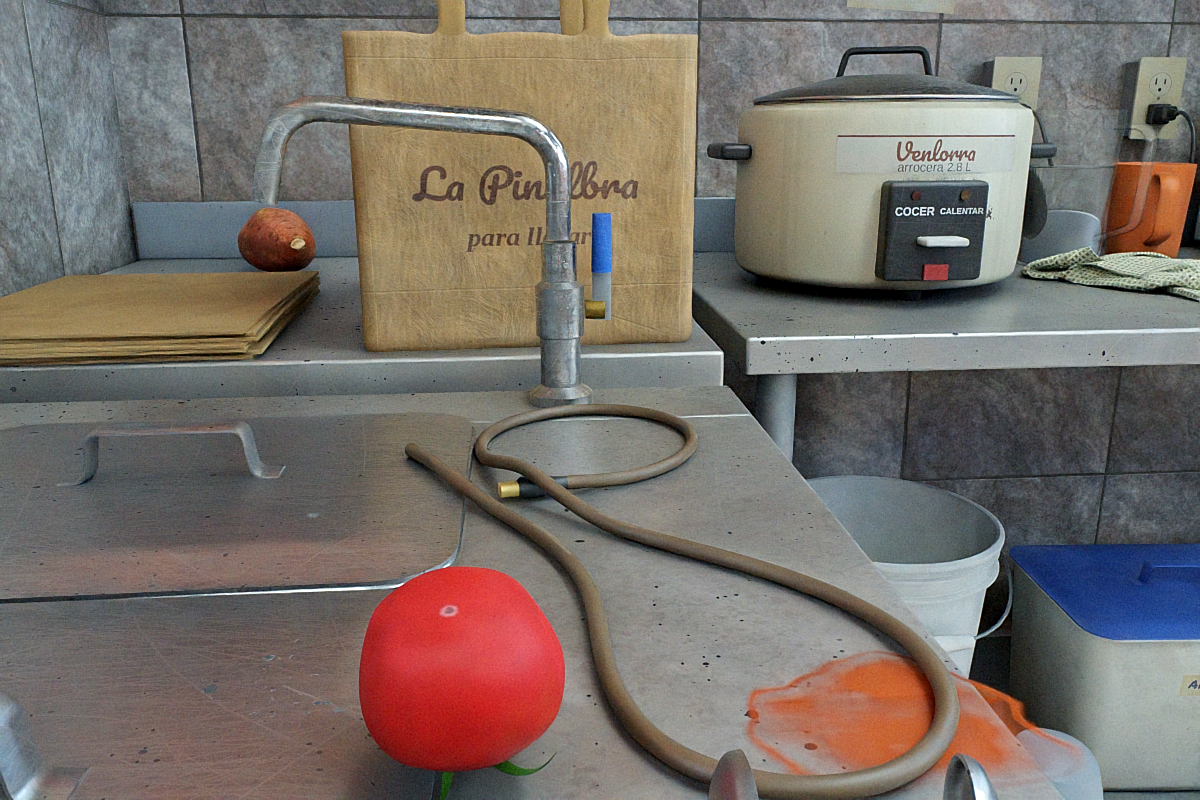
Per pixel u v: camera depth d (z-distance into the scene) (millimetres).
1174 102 1403
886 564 1083
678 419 649
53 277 1129
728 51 1372
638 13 1348
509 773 296
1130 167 1299
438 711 266
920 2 1377
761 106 1061
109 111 1295
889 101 960
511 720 272
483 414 689
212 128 1340
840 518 1366
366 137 745
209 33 1307
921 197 948
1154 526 1644
